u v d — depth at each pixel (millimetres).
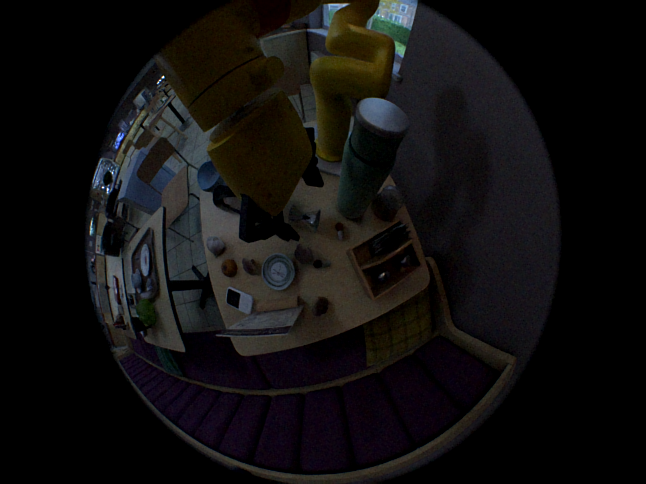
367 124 152
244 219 141
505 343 174
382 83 195
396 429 206
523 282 155
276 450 171
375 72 182
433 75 267
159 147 557
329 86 231
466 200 420
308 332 410
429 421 162
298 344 403
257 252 452
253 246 455
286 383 613
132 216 1334
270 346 400
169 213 801
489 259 343
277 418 381
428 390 315
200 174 443
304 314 420
